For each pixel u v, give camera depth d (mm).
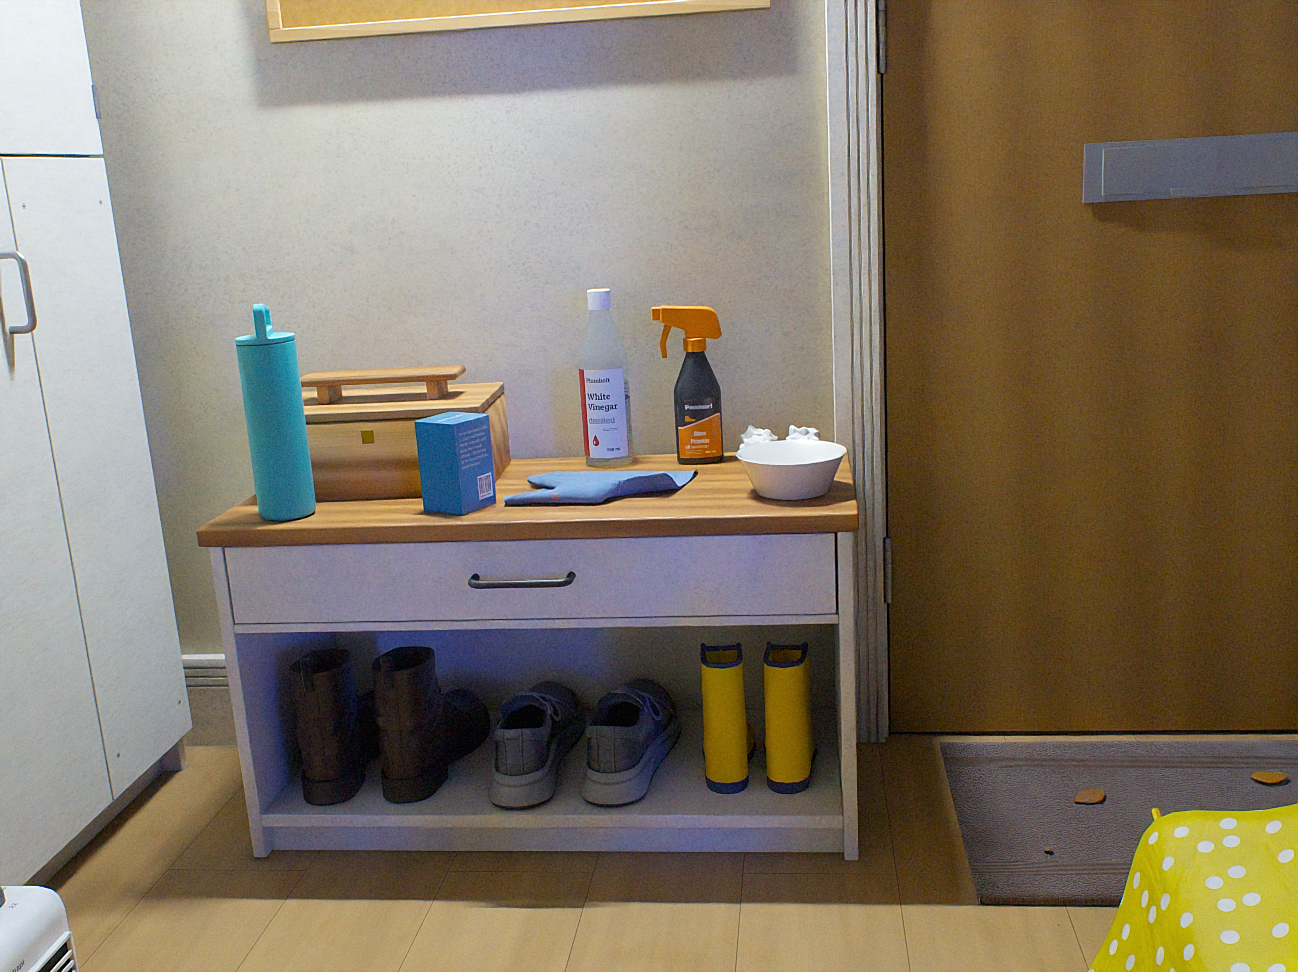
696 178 1776
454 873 1635
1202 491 1811
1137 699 1897
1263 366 1760
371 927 1525
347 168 1823
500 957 1452
